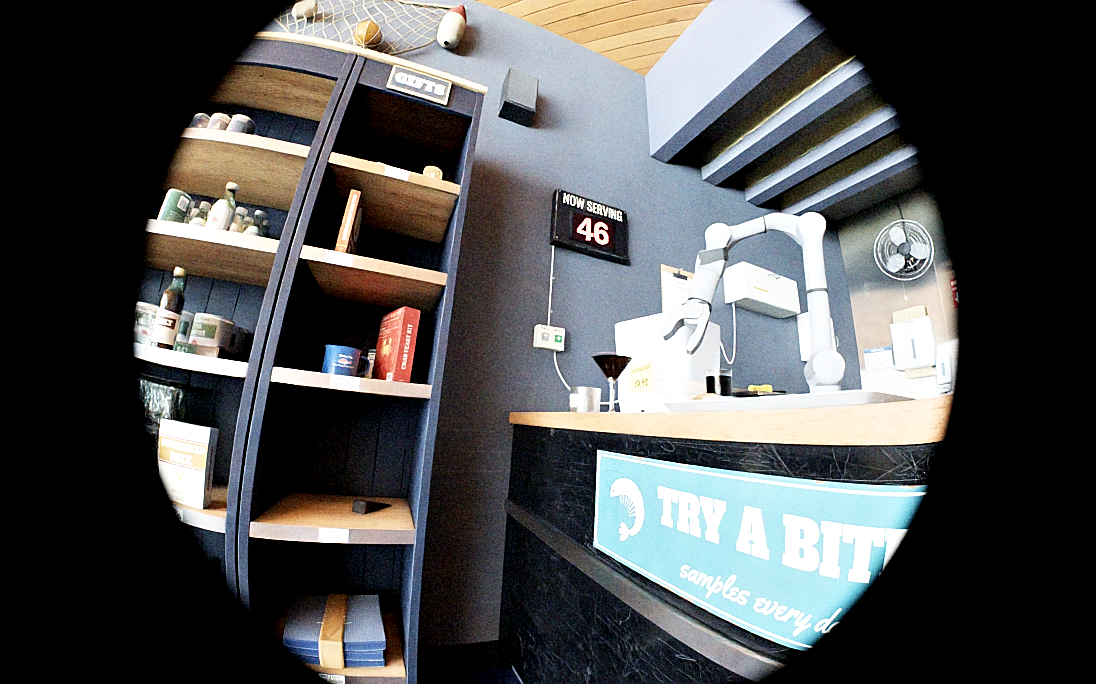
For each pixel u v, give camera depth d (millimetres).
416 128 1294
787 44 1206
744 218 2196
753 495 430
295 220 829
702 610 459
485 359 1337
